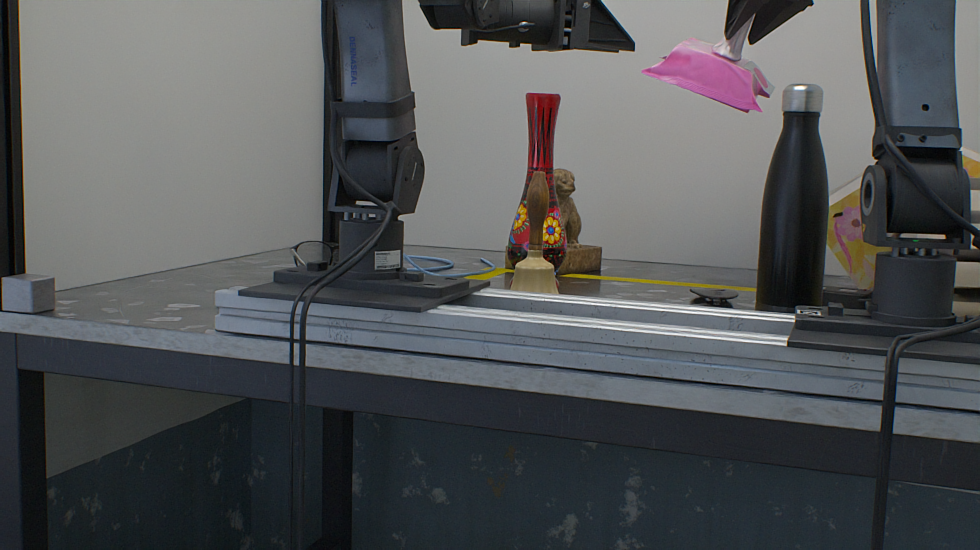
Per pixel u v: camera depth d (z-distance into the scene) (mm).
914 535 1761
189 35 1490
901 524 1766
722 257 1712
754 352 905
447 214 1856
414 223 1878
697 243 1722
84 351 1129
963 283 1232
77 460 1698
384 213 1066
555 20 1311
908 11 942
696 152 1706
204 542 2042
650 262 1747
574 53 1752
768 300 1180
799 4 1338
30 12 1210
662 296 1395
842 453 889
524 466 1978
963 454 859
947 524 1742
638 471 1907
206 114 1542
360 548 2114
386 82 1046
